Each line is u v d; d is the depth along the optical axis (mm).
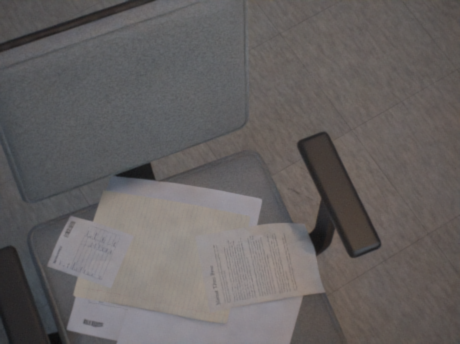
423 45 2898
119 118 1981
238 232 2191
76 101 1895
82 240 2182
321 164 2029
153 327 2118
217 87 2015
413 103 2833
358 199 2005
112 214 2206
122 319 2125
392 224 2706
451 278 2655
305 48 2890
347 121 2811
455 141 2793
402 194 2736
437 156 2777
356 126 2806
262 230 2193
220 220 2202
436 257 2675
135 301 2132
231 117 2117
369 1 2947
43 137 1931
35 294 2626
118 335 2115
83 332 2116
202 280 2153
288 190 2736
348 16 2929
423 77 2862
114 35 1792
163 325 2120
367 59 2880
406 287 2645
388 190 2740
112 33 1789
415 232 2699
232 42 1922
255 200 2226
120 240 2182
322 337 2123
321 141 2047
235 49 1942
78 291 2147
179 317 2128
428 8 2941
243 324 2122
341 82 2853
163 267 2162
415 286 2646
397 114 2820
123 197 2228
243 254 2172
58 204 2715
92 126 1969
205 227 2195
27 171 2005
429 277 2655
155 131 2055
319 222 2193
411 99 2837
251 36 2901
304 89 2844
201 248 2177
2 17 2914
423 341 2595
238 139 2787
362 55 2884
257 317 2125
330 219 2109
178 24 1822
